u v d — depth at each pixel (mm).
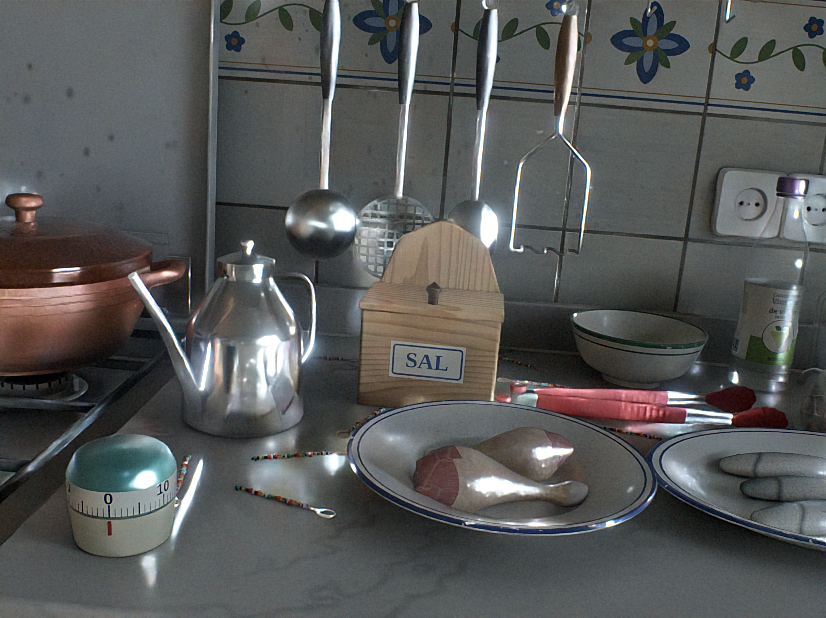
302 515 547
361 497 579
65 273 722
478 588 477
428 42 922
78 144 931
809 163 939
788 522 538
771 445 689
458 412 675
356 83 936
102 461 473
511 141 946
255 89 942
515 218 968
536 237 972
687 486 595
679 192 953
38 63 912
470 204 891
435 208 969
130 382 782
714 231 953
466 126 943
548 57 921
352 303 978
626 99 929
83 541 478
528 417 674
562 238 973
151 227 951
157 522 486
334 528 533
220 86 942
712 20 905
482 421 670
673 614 464
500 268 983
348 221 883
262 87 941
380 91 937
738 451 678
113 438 505
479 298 779
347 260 987
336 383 816
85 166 937
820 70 913
